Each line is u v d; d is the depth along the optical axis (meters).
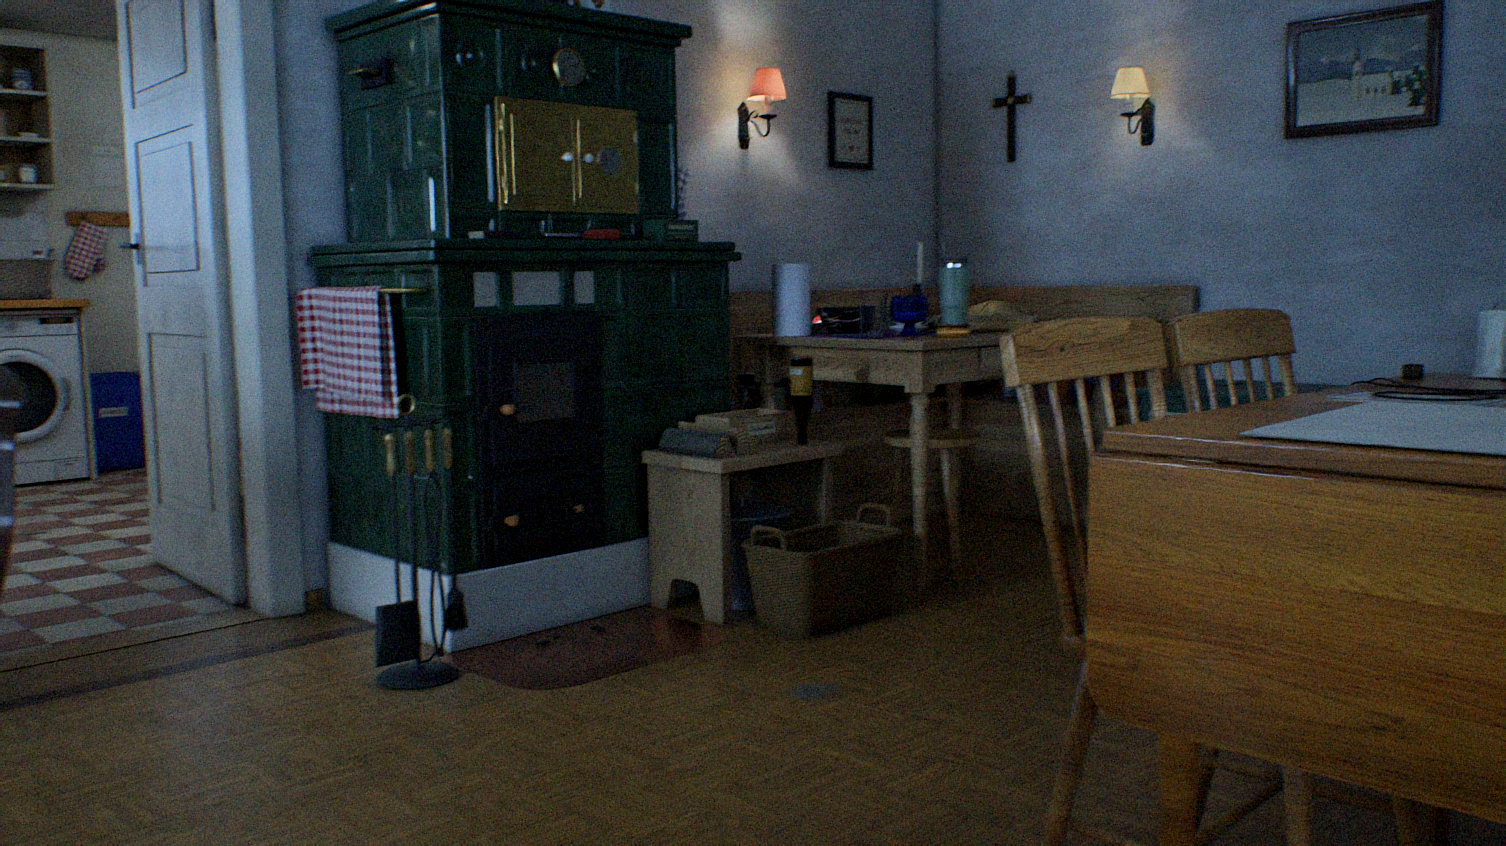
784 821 2.217
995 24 5.336
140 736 2.687
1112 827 2.173
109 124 6.785
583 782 2.404
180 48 3.728
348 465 3.597
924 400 3.756
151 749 2.610
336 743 2.628
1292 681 1.354
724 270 3.850
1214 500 1.400
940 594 3.783
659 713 2.780
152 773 2.481
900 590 3.839
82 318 6.223
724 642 3.317
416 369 3.290
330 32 3.636
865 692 2.900
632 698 2.883
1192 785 1.542
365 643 3.359
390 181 3.490
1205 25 4.687
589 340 3.483
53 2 5.870
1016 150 5.315
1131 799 2.288
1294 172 4.501
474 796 2.346
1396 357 4.309
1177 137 4.802
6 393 1.130
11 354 6.005
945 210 5.603
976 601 3.695
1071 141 5.126
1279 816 2.207
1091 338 1.883
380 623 2.913
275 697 2.929
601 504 3.569
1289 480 1.338
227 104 3.544
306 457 3.667
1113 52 4.961
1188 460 1.445
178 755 2.575
